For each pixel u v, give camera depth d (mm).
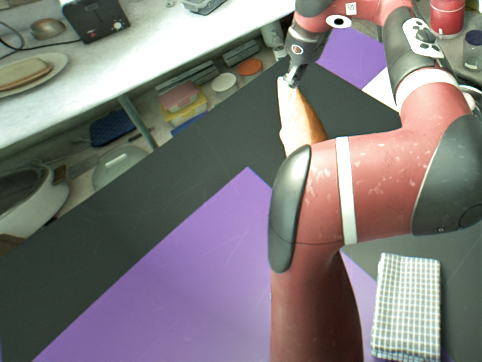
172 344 903
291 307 391
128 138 1881
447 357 837
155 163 1248
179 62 1469
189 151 1279
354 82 1485
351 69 1542
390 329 819
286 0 1734
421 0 2669
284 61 1602
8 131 1250
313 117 991
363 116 1356
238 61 2265
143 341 917
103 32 1572
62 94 1349
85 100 1319
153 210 1124
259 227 1069
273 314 418
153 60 1463
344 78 1505
